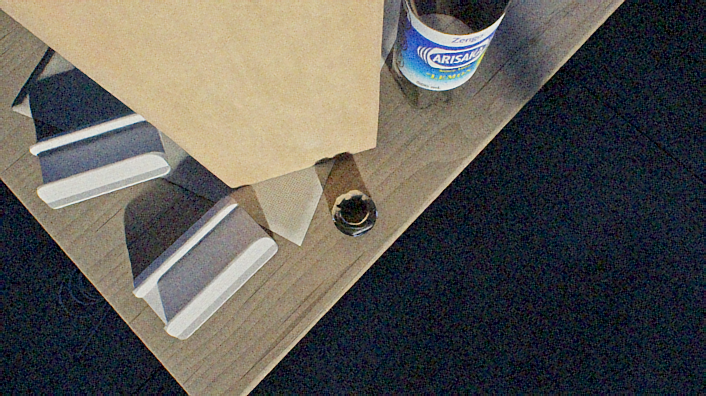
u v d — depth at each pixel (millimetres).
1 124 380
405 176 365
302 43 206
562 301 1174
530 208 1231
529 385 1128
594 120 1287
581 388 1125
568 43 391
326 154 349
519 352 1146
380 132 374
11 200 1254
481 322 1164
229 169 317
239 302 344
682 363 1136
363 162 369
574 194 1239
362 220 335
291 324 340
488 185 1247
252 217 358
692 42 1340
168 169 365
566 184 1245
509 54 389
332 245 353
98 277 350
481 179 1251
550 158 1263
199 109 228
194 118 234
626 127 1281
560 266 1194
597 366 1137
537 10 399
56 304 1188
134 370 1148
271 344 337
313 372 1141
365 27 210
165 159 362
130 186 366
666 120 1285
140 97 199
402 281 1190
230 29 182
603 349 1146
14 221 1240
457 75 311
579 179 1248
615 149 1267
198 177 366
